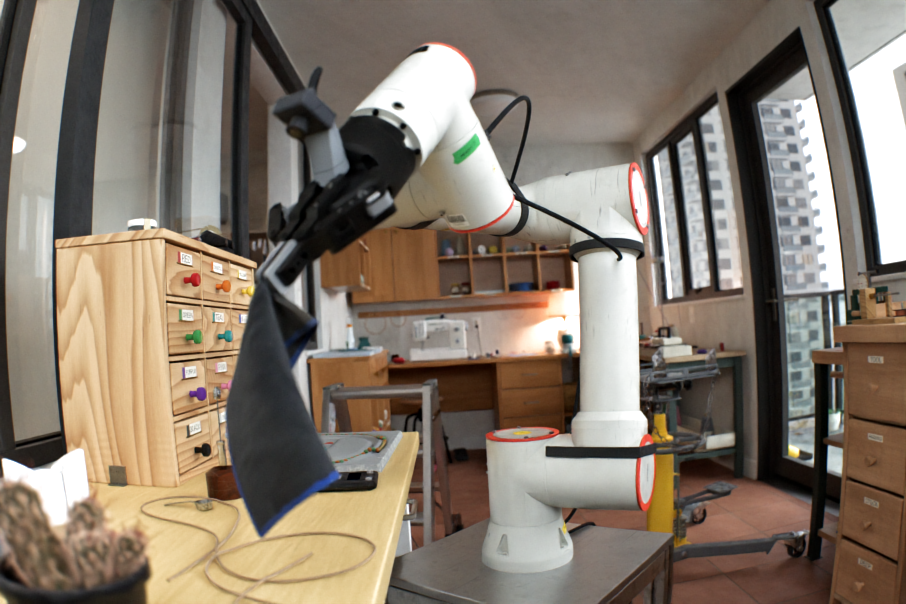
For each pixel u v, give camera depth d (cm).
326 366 316.6
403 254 467.2
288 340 45.2
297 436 38.4
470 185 61.8
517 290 470.1
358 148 48.2
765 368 305.9
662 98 394.7
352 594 45.6
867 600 125.1
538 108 412.6
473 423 484.6
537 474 88.4
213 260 105.8
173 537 59.0
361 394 235.3
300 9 257.9
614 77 358.3
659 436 193.5
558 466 87.1
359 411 314.8
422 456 224.1
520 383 430.2
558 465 87.1
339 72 333.5
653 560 88.9
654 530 206.2
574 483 85.3
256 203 468.0
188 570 49.6
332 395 236.7
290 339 45.2
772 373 304.4
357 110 52.4
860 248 212.0
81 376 82.8
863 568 129.4
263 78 274.6
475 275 492.3
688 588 185.1
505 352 488.6
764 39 263.8
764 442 302.9
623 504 82.6
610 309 89.1
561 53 323.0
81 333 83.3
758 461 302.6
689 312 402.8
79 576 27.2
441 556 97.3
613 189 90.8
